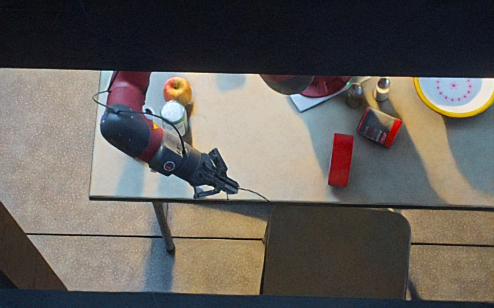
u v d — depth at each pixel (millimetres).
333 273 2672
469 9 624
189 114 2551
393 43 668
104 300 516
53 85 3413
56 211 3242
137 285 3145
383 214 2719
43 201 3255
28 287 1497
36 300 517
